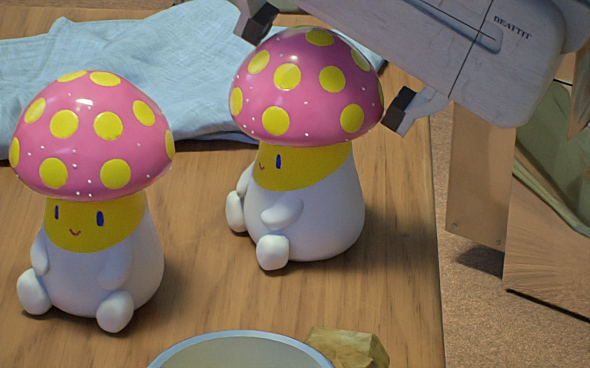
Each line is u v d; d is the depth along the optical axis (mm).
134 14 1187
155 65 1067
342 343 797
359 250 922
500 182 1789
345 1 836
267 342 675
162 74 1063
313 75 858
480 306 1824
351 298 882
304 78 857
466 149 1799
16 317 861
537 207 1771
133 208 842
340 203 895
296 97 855
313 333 804
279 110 857
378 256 917
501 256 1912
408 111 872
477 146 1789
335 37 874
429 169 1005
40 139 811
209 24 1089
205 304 874
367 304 877
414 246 927
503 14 800
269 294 883
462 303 1828
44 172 810
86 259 840
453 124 1797
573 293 1786
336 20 846
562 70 1690
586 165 1714
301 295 883
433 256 921
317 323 861
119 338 847
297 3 851
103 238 838
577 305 1789
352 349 790
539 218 1775
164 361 659
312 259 905
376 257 917
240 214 926
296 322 862
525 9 794
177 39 1086
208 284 891
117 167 808
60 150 805
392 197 973
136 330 853
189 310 869
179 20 1096
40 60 1107
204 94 1028
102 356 833
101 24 1163
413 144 1028
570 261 1772
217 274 899
